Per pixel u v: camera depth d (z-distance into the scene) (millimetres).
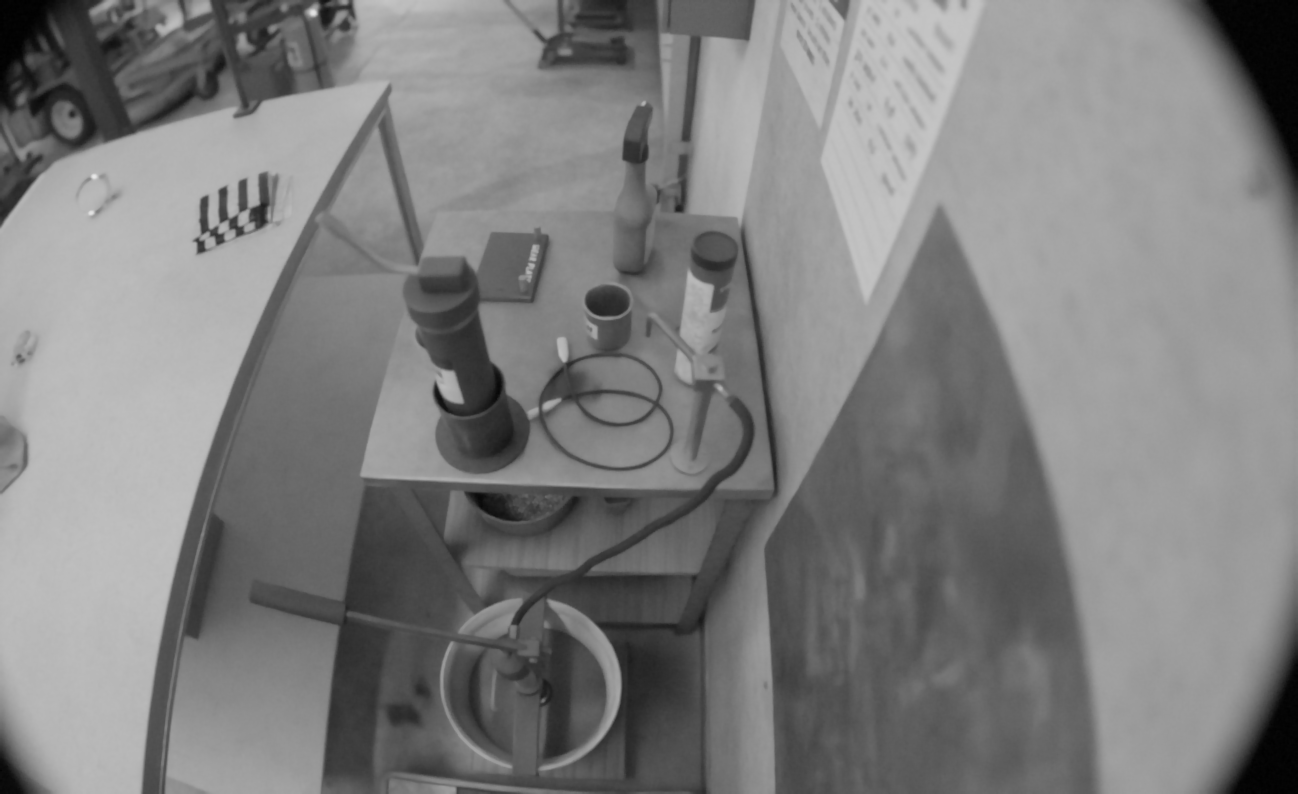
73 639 558
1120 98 180
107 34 2716
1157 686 160
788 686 690
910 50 380
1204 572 147
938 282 379
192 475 706
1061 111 225
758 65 956
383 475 785
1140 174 179
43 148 3123
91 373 795
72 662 540
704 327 767
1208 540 147
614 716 967
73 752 474
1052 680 231
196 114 2975
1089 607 215
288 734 1088
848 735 484
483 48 3167
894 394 455
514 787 1158
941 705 336
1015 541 282
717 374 648
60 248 992
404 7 3681
